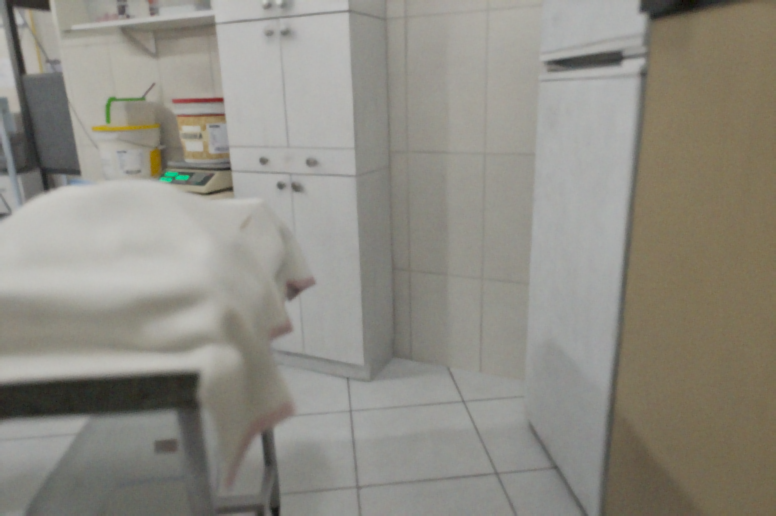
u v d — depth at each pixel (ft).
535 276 6.106
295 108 7.067
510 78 6.864
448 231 7.752
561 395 5.582
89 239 2.864
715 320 3.060
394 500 5.649
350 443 6.589
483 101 7.075
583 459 5.158
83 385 2.452
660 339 3.590
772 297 2.653
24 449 6.652
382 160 7.594
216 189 7.743
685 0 3.123
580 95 4.792
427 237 7.909
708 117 3.021
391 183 7.916
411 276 8.186
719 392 3.062
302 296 7.834
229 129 7.581
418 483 5.885
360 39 6.732
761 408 2.763
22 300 2.537
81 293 2.545
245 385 2.570
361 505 5.594
